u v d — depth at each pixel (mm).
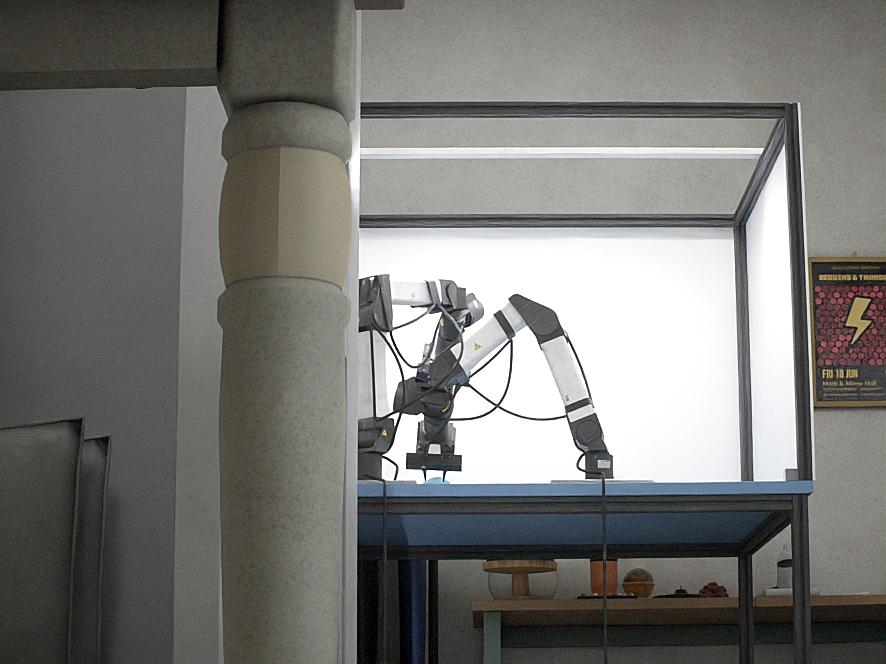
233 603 1113
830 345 6299
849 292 6333
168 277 2504
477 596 6157
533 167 6431
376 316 4582
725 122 6457
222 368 1149
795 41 6512
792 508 4424
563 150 4992
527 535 5117
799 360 4480
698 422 5423
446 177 6427
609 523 4895
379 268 5512
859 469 6225
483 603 5486
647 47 6510
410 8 6544
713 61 6499
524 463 5402
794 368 4497
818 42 6510
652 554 5307
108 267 2508
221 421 1141
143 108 2550
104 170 2533
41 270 2508
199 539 1518
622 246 5522
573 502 4432
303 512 1114
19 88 1191
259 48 1161
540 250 5521
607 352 5463
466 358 4616
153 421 2468
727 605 5478
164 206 2523
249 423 1123
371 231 5533
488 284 5502
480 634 6134
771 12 6533
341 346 1155
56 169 2534
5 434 2208
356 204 2472
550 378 5449
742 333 5448
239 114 1167
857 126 6451
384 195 6417
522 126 6459
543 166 6432
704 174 6422
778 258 4920
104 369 2482
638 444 5411
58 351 2487
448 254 5519
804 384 4472
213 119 1585
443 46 6517
